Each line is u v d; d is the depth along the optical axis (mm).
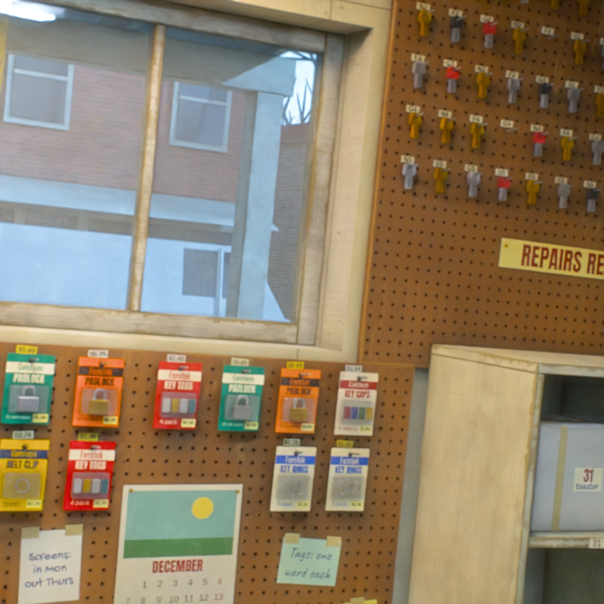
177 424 2492
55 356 2407
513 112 2803
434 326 2755
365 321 2682
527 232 2840
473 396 2606
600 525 2587
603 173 2916
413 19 2682
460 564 2607
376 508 2723
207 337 2685
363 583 2722
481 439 2572
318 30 2747
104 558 2475
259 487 2604
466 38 2740
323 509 2670
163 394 2475
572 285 2901
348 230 2701
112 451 2445
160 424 2478
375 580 2734
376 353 2699
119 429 2469
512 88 2778
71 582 2449
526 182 2830
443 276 2756
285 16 2638
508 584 2466
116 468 2472
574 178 2883
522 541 2444
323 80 2760
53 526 2428
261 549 2615
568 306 2900
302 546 2654
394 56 2669
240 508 2586
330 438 2666
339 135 2766
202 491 2548
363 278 2696
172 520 2525
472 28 2744
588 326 2927
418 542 2746
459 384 2652
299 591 2660
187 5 2619
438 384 2720
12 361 2352
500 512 2502
